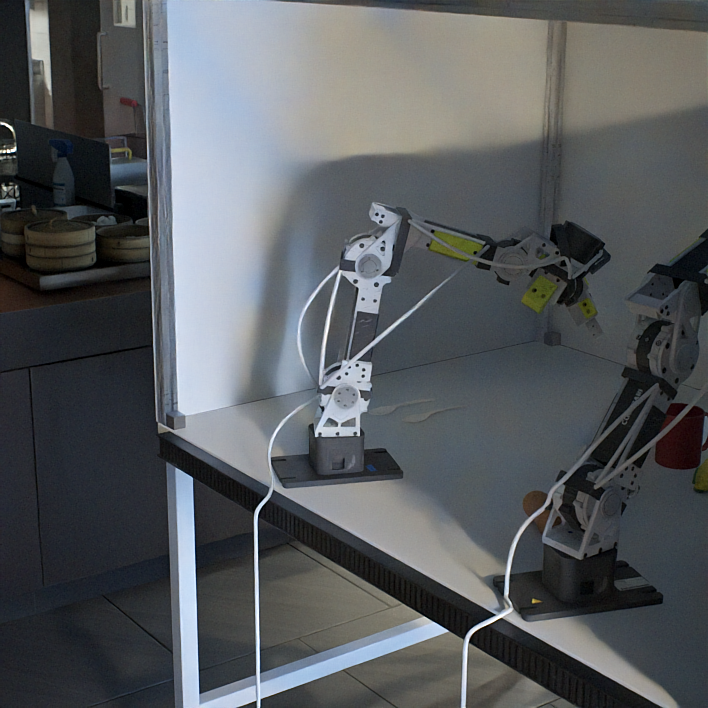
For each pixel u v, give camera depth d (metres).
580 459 1.875
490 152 2.991
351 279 2.286
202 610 3.687
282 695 3.274
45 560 3.556
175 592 2.729
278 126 2.653
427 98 2.853
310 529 2.207
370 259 2.268
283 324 2.771
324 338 2.298
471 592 1.965
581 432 2.611
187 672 2.772
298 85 2.658
